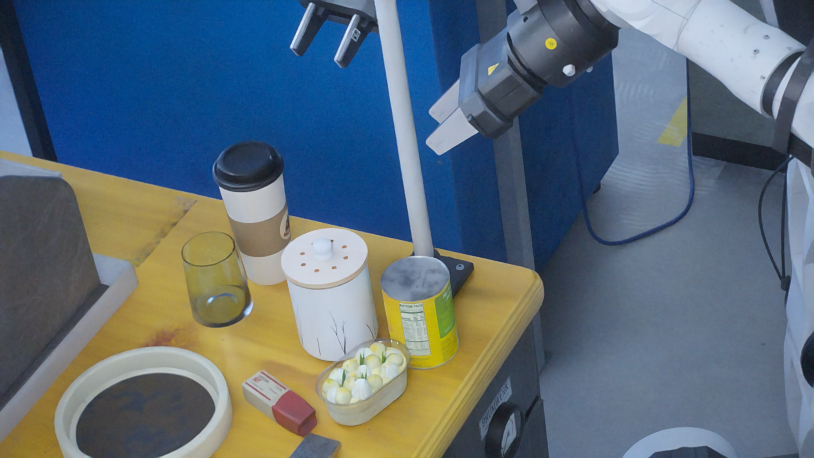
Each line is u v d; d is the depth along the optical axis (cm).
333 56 308.2
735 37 170.3
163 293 230.7
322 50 308.4
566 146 355.0
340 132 318.2
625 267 363.5
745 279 356.7
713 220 371.2
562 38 181.3
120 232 241.2
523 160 337.9
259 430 210.4
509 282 224.7
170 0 317.4
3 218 207.5
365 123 314.2
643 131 396.2
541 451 241.9
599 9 179.8
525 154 338.1
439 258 221.8
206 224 240.3
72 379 220.5
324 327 213.6
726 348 342.9
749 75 168.5
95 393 217.4
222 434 209.1
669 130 395.4
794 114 166.5
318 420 210.5
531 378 235.5
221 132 331.7
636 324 350.8
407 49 299.9
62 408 212.4
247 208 221.3
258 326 223.9
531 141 339.4
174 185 346.3
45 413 216.5
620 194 380.9
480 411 222.9
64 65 340.0
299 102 318.2
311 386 214.9
